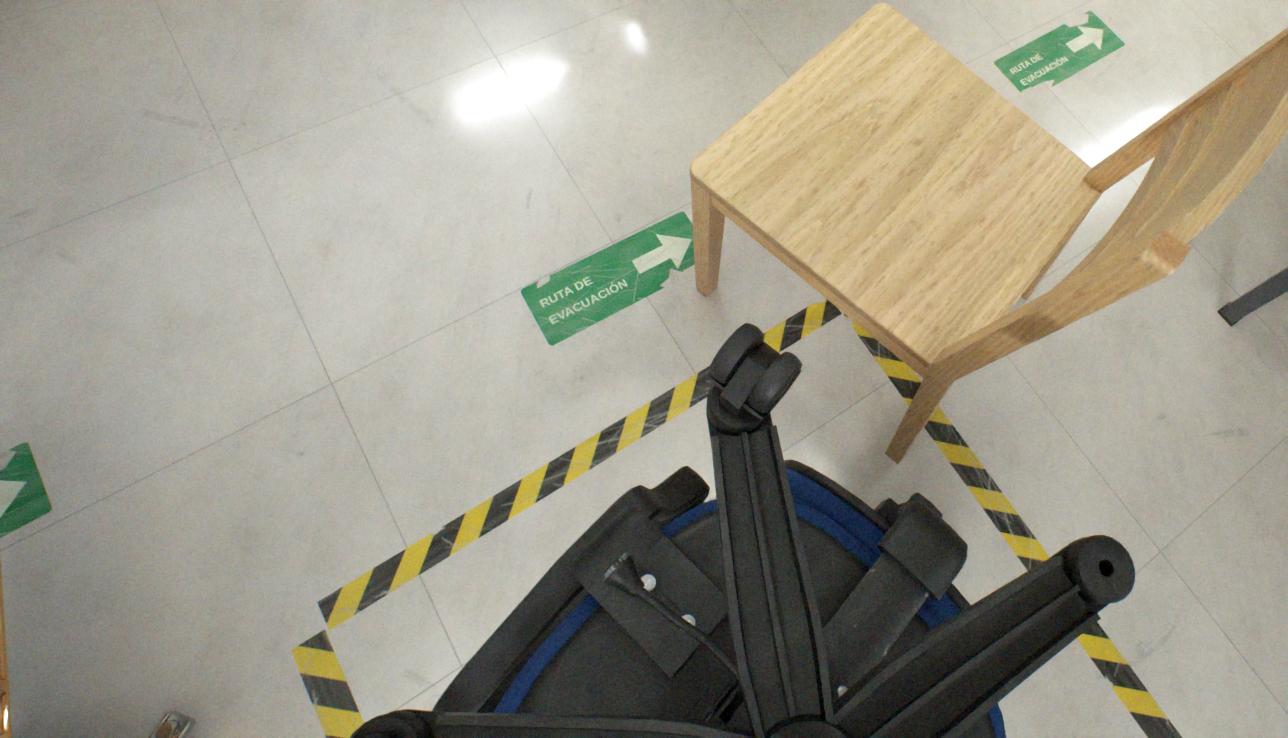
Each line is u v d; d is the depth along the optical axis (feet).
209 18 5.486
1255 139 2.461
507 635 2.729
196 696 3.787
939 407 4.952
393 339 4.673
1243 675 4.488
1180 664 4.468
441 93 5.474
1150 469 4.962
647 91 5.720
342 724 3.816
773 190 3.785
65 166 4.869
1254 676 4.494
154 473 4.186
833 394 4.895
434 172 5.197
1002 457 4.864
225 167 5.011
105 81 5.163
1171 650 4.495
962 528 4.639
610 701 2.487
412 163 5.204
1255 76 2.926
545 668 2.519
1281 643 4.596
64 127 4.982
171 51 5.329
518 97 5.546
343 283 4.782
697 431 4.678
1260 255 5.821
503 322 4.811
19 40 5.209
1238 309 5.378
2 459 4.118
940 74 4.263
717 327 4.987
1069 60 6.430
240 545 4.093
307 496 4.238
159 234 4.761
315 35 5.543
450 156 5.265
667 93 5.736
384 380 4.562
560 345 4.796
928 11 6.459
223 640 3.901
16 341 4.383
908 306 3.647
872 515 3.329
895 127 4.064
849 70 4.169
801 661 1.874
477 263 4.957
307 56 5.458
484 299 4.859
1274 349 5.478
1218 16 6.911
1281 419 5.244
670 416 4.695
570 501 4.408
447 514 4.293
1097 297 2.461
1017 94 6.192
